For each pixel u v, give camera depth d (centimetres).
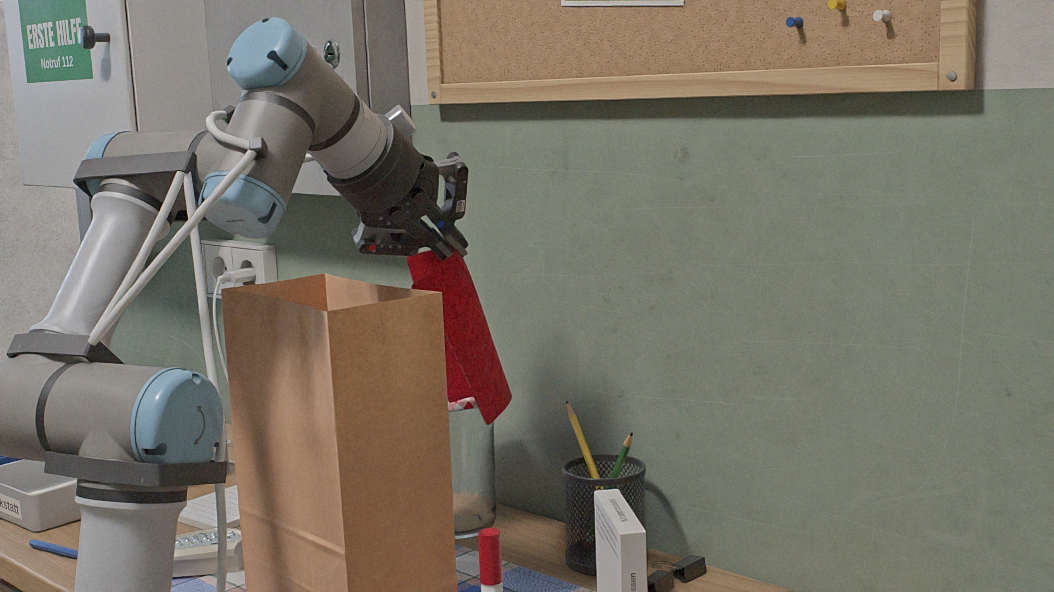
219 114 96.0
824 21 102.0
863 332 105.2
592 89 119.9
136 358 197.7
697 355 118.1
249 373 107.5
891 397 104.3
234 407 110.2
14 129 287.7
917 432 103.1
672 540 123.9
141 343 195.8
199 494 148.1
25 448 87.3
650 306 121.3
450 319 115.6
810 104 105.5
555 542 128.0
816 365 109.0
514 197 132.2
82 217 202.0
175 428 82.9
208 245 173.2
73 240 300.1
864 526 108.1
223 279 164.2
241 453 110.5
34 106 175.1
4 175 287.2
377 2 136.9
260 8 146.4
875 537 107.5
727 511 118.5
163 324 189.9
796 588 114.2
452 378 123.8
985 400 98.5
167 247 87.6
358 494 99.1
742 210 112.0
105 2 156.5
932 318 100.6
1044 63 91.3
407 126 113.6
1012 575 99.2
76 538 134.8
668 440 122.3
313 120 96.7
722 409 117.0
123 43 155.3
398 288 105.8
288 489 104.8
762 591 113.7
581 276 127.1
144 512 83.1
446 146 138.5
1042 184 92.7
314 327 97.8
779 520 114.4
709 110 112.8
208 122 93.9
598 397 128.1
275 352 103.9
